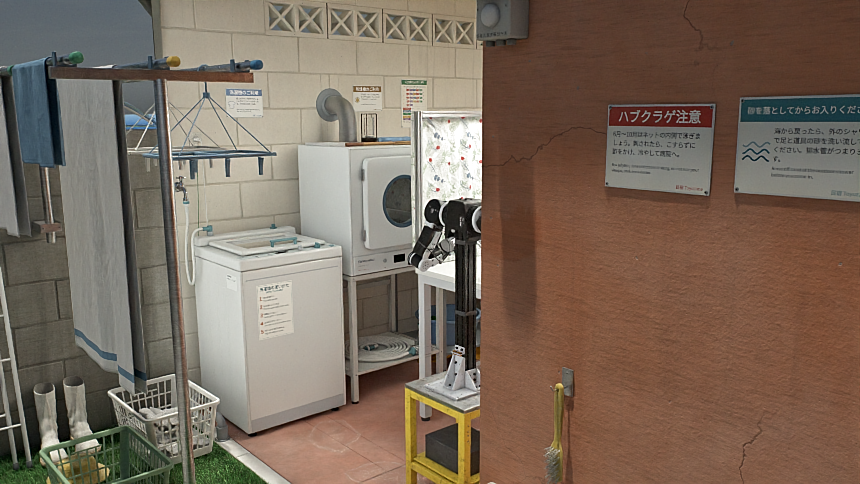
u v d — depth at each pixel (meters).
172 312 2.211
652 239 1.357
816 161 1.115
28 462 3.299
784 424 1.208
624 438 1.463
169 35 3.674
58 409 3.580
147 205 3.721
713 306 1.279
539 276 1.584
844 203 1.095
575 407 1.552
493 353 1.726
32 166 3.359
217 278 3.621
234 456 3.421
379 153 3.880
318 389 3.802
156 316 3.831
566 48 1.453
